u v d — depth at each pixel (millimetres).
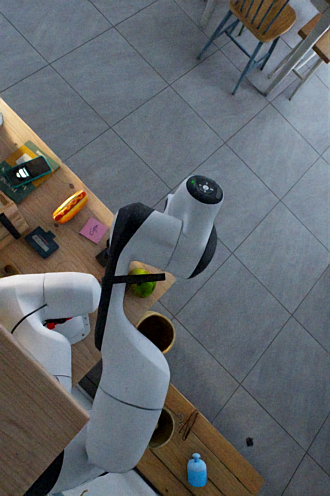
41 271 1037
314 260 2203
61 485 444
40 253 1029
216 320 1926
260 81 2449
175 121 2172
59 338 625
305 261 2183
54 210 1092
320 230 2274
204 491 1280
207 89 2303
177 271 514
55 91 1998
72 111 1997
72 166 1916
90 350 1021
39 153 1108
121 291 487
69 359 629
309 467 1867
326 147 2467
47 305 659
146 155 2058
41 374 368
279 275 2106
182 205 519
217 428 1785
